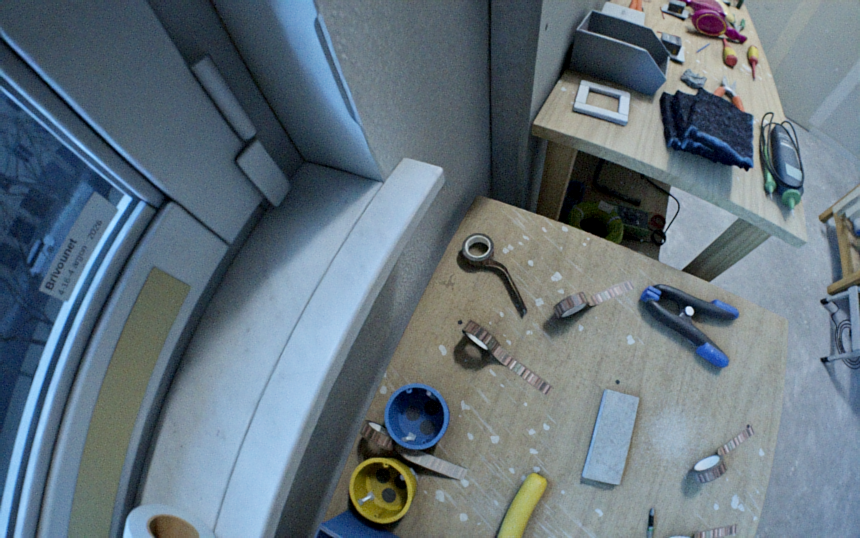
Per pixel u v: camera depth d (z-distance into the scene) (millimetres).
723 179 406
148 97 98
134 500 143
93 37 52
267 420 188
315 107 196
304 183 259
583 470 357
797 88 1682
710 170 409
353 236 242
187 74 114
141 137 104
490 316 417
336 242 240
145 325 143
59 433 81
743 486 354
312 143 242
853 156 1827
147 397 150
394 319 397
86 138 75
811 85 1599
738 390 401
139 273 131
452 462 352
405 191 260
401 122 250
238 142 176
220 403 187
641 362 408
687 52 545
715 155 390
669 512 341
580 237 467
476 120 400
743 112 391
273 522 171
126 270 124
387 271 247
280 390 196
